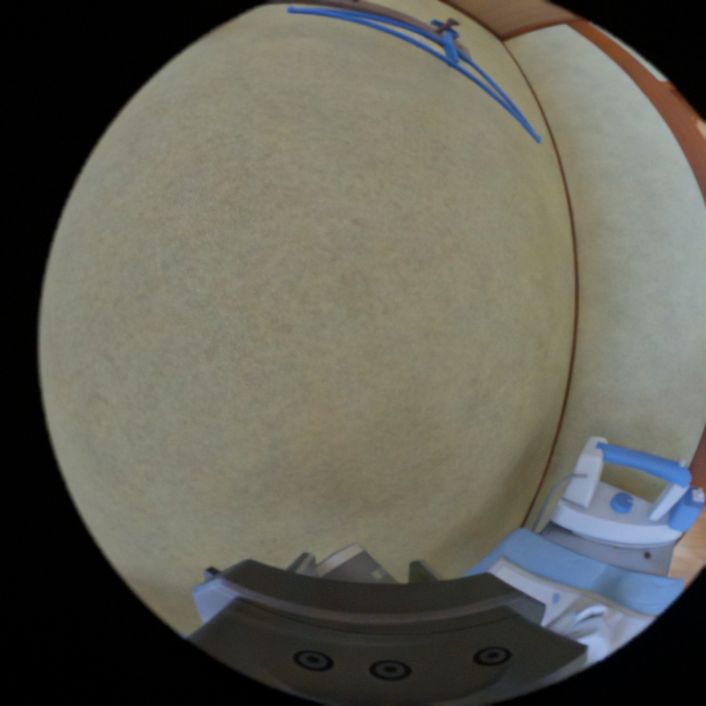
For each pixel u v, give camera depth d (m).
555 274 0.315
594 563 0.118
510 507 0.359
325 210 0.111
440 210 0.159
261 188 0.087
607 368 0.353
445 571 0.265
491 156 0.194
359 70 0.091
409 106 0.126
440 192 0.157
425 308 0.162
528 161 0.253
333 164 0.107
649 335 0.272
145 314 0.059
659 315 0.250
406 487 0.174
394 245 0.140
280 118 0.077
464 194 0.173
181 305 0.073
